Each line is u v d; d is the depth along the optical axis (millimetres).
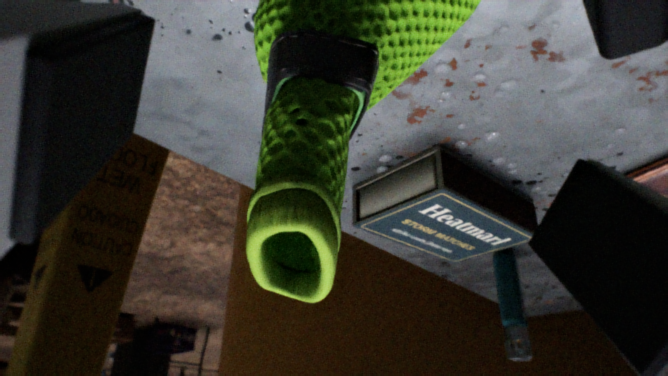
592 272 71
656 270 61
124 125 65
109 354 5894
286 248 128
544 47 166
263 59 123
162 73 180
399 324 581
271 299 714
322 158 95
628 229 67
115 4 62
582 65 173
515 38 162
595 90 186
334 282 647
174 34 162
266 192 88
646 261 63
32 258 1747
